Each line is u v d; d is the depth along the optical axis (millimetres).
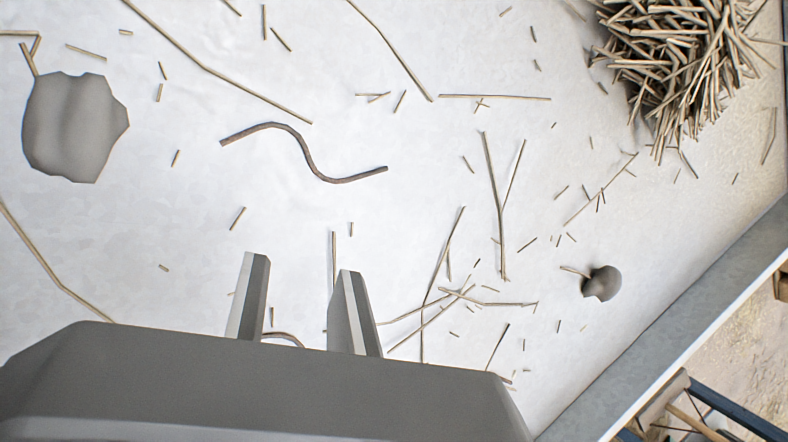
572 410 475
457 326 377
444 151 324
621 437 1833
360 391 95
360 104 286
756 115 482
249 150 264
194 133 249
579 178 392
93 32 217
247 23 245
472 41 309
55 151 210
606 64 346
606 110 383
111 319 257
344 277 160
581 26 347
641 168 425
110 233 245
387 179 310
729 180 495
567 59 350
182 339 92
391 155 306
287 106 267
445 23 296
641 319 496
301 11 256
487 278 377
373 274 326
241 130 259
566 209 396
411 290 346
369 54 280
